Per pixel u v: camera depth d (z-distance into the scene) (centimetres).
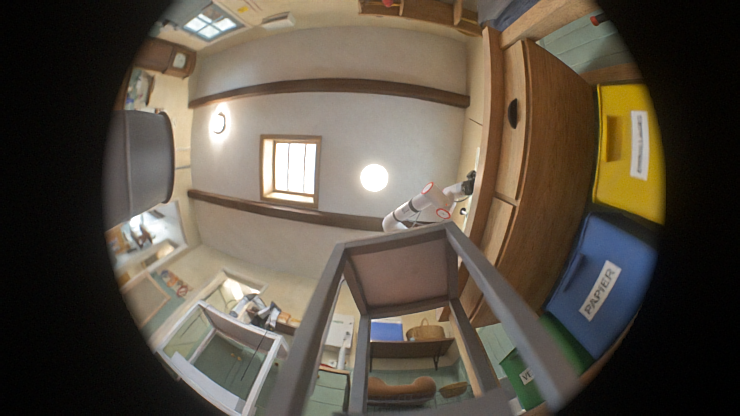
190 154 206.6
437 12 115.9
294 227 233.6
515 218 45.4
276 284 220.6
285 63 185.4
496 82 49.2
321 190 222.8
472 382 34.3
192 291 135.8
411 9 115.7
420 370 123.4
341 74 192.3
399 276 56.8
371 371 121.0
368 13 117.0
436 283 57.8
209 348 60.1
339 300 220.0
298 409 9.4
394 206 227.8
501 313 19.9
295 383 12.6
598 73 26.8
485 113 54.6
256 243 240.5
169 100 127.4
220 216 231.2
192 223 220.5
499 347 79.4
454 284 54.2
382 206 227.7
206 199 209.4
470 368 39.6
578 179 42.7
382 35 180.4
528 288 52.2
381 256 55.0
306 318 25.3
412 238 50.1
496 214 53.8
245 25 128.8
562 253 49.4
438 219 232.1
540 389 6.2
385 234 53.9
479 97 162.9
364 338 46.4
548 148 40.6
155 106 101.5
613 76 19.3
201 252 220.4
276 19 131.5
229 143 206.4
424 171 218.7
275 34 172.7
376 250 50.8
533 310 56.5
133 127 17.8
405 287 57.9
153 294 78.6
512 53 40.5
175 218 277.7
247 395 41.2
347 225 216.9
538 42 65.8
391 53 186.7
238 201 210.7
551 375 6.2
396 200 226.2
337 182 220.9
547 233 46.8
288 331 143.2
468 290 61.9
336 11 143.2
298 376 13.8
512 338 15.8
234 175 217.0
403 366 129.6
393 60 188.9
